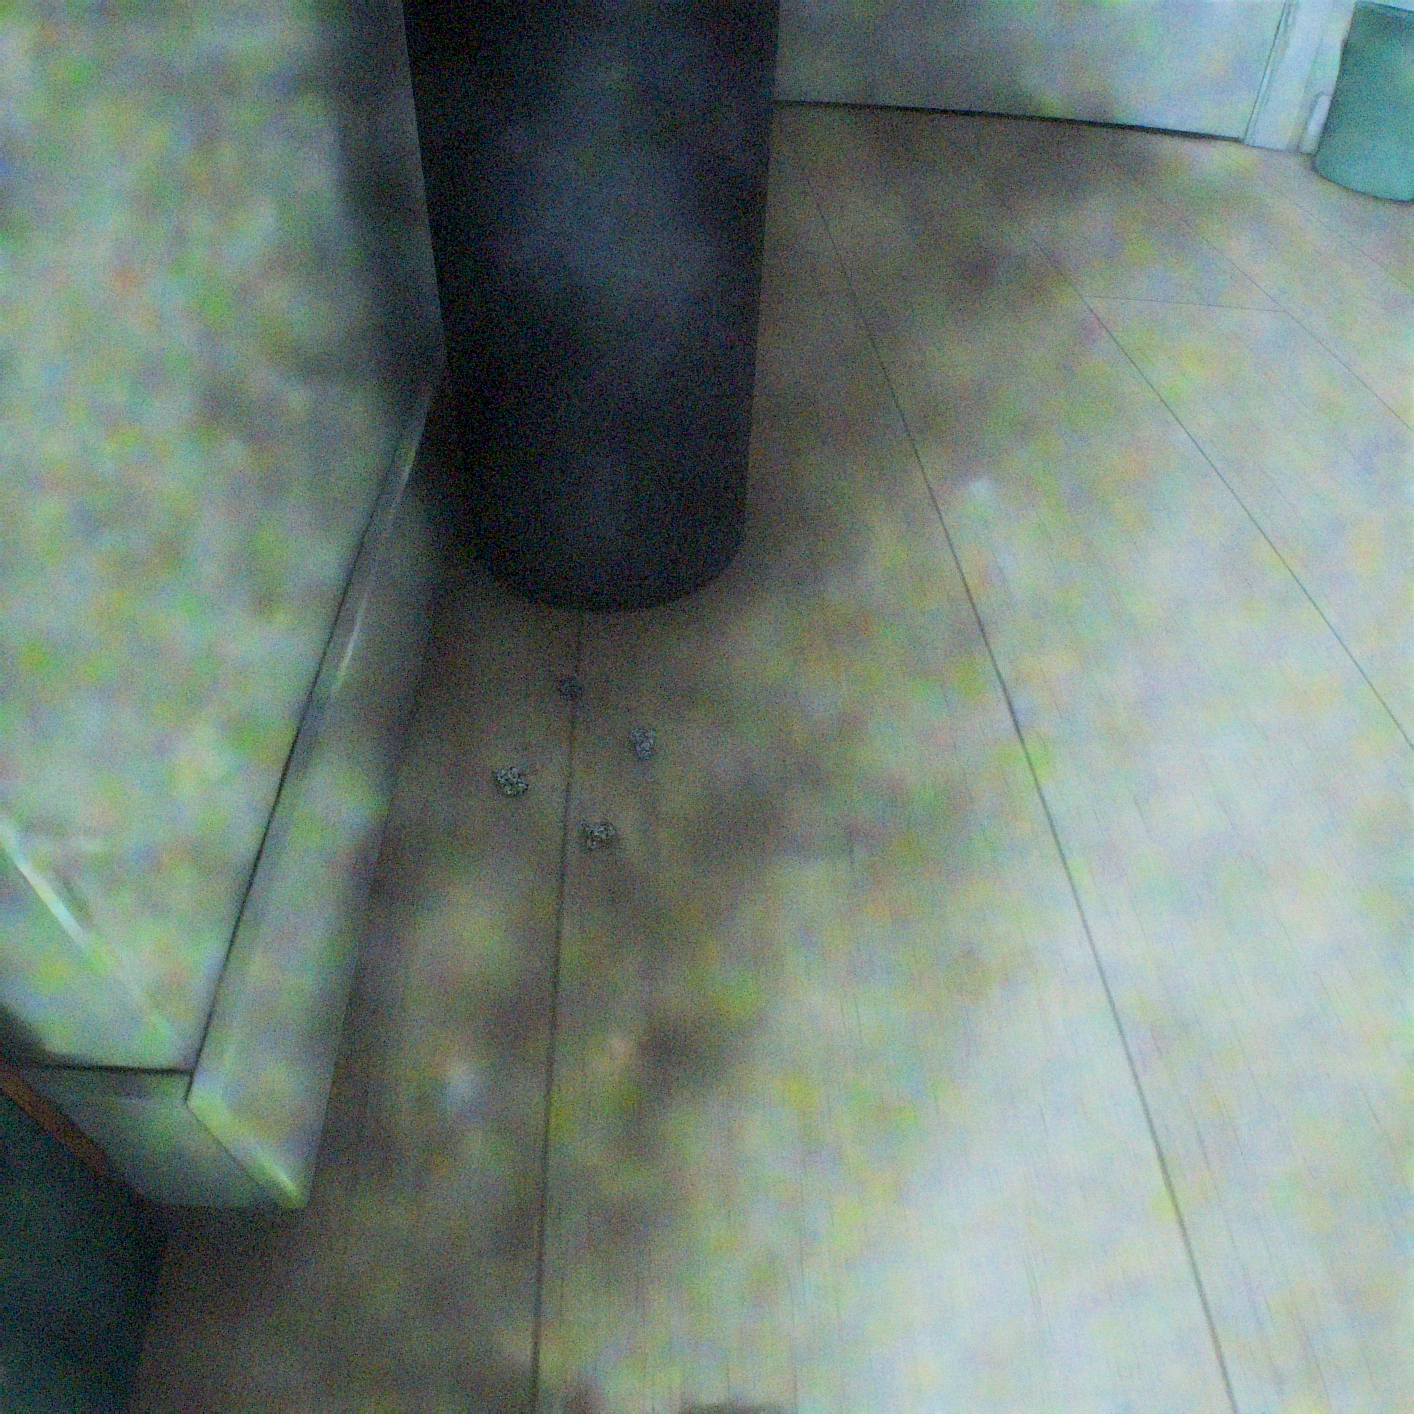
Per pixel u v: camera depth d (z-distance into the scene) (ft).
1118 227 3.791
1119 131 4.995
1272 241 3.838
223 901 1.029
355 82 1.440
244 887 1.086
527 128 1.320
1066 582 2.080
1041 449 2.474
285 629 1.225
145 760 0.866
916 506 2.261
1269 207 4.199
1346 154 4.521
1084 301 3.197
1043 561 2.130
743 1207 1.173
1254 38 4.657
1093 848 1.580
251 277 1.088
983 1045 1.333
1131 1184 1.197
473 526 2.009
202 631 0.987
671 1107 1.260
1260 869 1.557
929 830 1.597
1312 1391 1.015
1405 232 4.156
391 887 1.483
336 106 1.357
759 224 1.599
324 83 1.298
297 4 1.170
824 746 1.720
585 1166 1.201
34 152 0.658
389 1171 1.184
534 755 1.683
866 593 2.026
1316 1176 1.200
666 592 1.947
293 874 1.140
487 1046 1.310
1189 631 1.982
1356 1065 1.312
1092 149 4.663
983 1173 1.208
